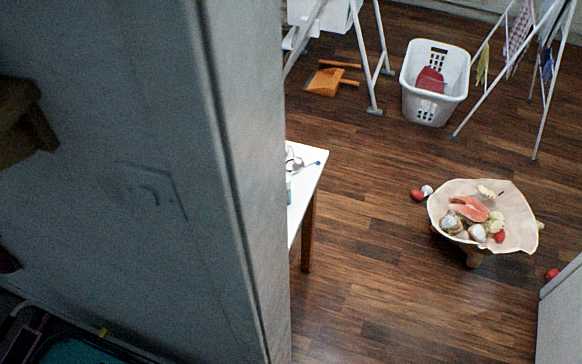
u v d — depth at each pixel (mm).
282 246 723
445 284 1773
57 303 1560
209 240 510
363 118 2354
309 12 1994
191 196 437
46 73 368
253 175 457
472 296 1737
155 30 264
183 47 270
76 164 506
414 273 1808
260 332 785
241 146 396
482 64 2130
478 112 2386
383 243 1895
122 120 393
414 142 2244
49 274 1147
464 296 1739
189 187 423
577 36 2804
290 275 1820
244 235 501
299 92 2495
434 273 1804
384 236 1916
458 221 1626
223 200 421
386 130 2298
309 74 2596
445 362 1587
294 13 2027
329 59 2688
